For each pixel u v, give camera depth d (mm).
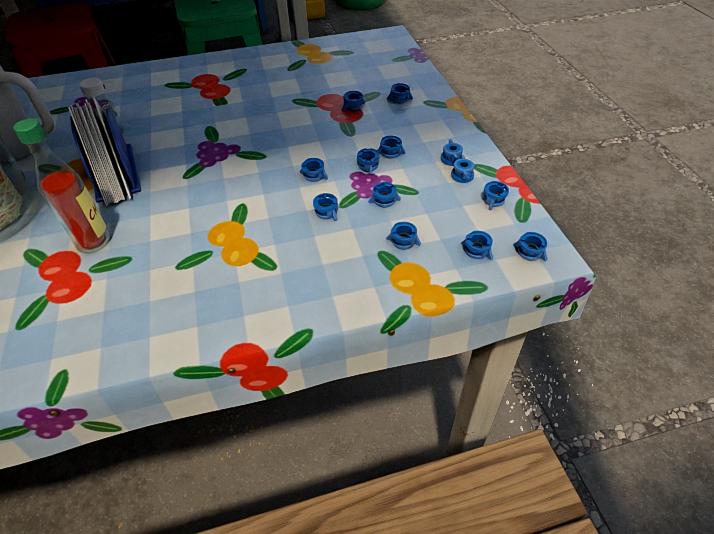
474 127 800
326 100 863
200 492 1159
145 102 872
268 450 1220
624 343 1396
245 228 660
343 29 2741
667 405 1273
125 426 563
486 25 2734
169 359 531
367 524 700
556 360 1365
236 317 565
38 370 526
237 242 643
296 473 1182
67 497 1158
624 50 2512
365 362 599
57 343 548
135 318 568
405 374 1347
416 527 696
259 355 536
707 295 1498
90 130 671
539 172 1896
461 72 2404
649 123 2091
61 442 550
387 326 559
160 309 575
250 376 555
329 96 872
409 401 1296
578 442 1218
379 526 698
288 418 1273
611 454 1195
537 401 1291
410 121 815
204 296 586
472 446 998
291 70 935
